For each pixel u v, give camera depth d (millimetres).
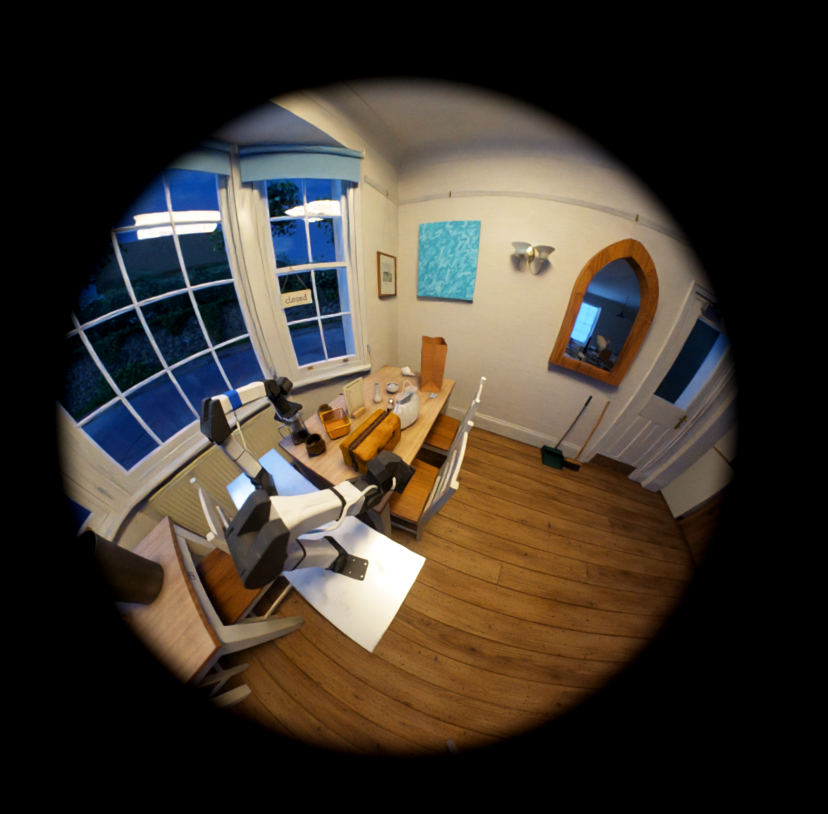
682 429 594
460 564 924
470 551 988
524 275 965
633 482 1112
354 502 296
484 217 824
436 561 956
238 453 443
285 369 1219
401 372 1508
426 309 1547
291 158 359
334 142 355
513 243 788
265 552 145
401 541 1076
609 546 739
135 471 407
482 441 1845
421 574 892
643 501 902
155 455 519
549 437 1592
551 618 523
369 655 502
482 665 415
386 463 389
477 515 1199
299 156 367
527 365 1366
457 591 787
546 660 337
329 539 376
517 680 300
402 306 1637
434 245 1107
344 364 1465
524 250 782
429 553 1002
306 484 655
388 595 363
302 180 527
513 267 971
